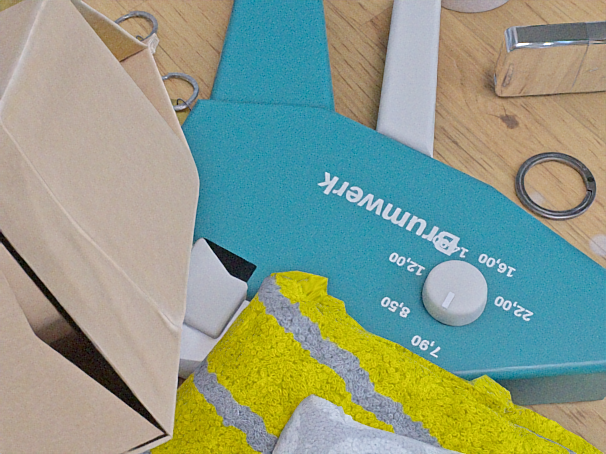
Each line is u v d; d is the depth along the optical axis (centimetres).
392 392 33.0
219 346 34.4
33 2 32.2
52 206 26.1
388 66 43.4
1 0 49.3
